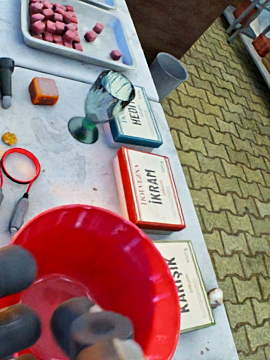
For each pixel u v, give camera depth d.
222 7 2.114
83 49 1.020
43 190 0.710
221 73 3.292
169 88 2.277
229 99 3.083
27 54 0.886
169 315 0.557
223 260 1.998
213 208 2.190
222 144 2.632
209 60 3.292
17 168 0.702
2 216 0.633
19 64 0.859
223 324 0.779
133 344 0.133
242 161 2.658
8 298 0.533
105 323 0.145
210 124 2.676
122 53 1.099
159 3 2.011
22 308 0.160
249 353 1.748
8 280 0.142
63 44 0.952
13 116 0.762
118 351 0.126
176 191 0.840
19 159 0.715
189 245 0.773
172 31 2.221
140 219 0.736
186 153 2.321
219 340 0.749
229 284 1.927
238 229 2.219
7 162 0.696
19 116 0.771
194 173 2.259
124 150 0.816
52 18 0.964
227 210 2.258
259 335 1.849
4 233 0.619
